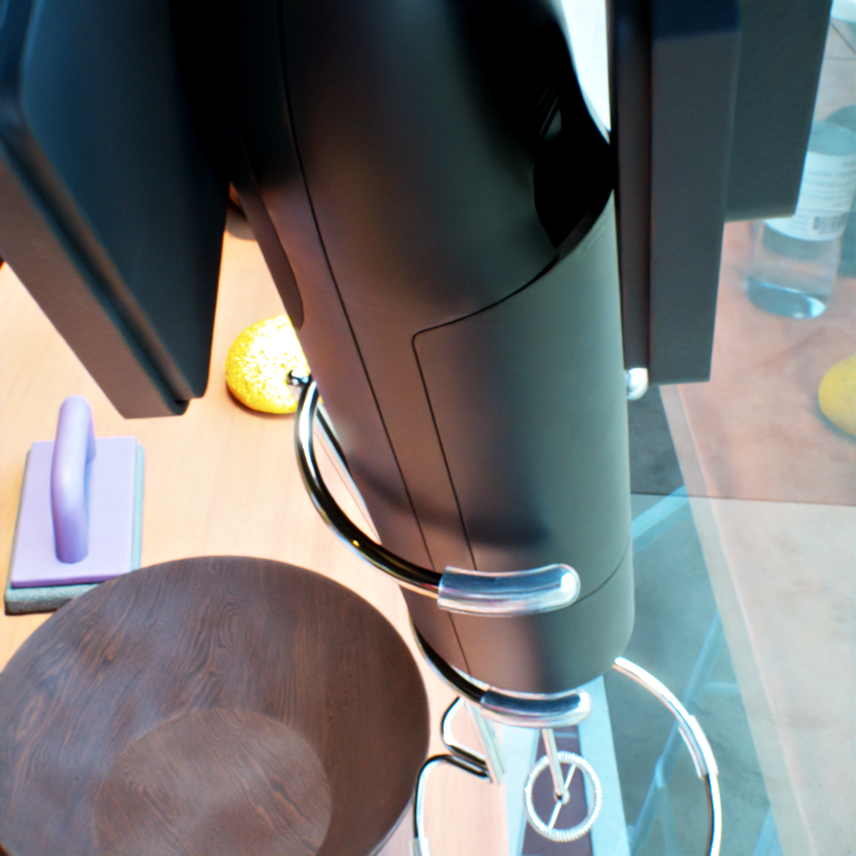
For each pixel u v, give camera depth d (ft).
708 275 0.285
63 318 0.306
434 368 0.394
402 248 0.350
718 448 8.679
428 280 0.358
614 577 0.560
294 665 1.784
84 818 1.604
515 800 4.023
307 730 1.750
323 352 0.425
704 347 0.312
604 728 5.907
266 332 2.392
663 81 0.232
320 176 0.335
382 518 0.535
